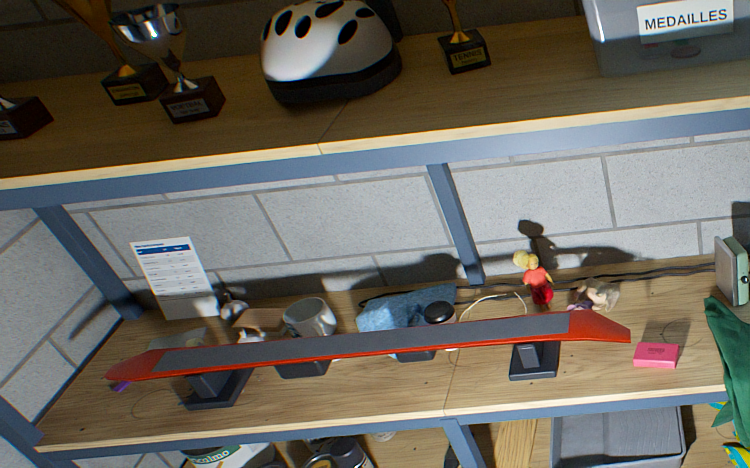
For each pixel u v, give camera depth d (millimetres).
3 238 1498
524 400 1407
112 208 1589
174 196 1573
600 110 1000
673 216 1643
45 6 1299
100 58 1365
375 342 1440
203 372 1439
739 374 1381
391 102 1105
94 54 1359
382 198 1590
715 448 1773
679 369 1427
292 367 1447
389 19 1294
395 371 1513
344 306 1711
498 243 1682
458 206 1578
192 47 1355
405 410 1421
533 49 1219
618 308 1594
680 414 1785
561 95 1055
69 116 1210
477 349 1539
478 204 1608
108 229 1627
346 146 1020
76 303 1661
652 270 1680
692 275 1658
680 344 1483
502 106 1047
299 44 1050
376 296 1718
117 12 1309
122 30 1021
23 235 1544
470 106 1060
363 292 1746
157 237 1645
